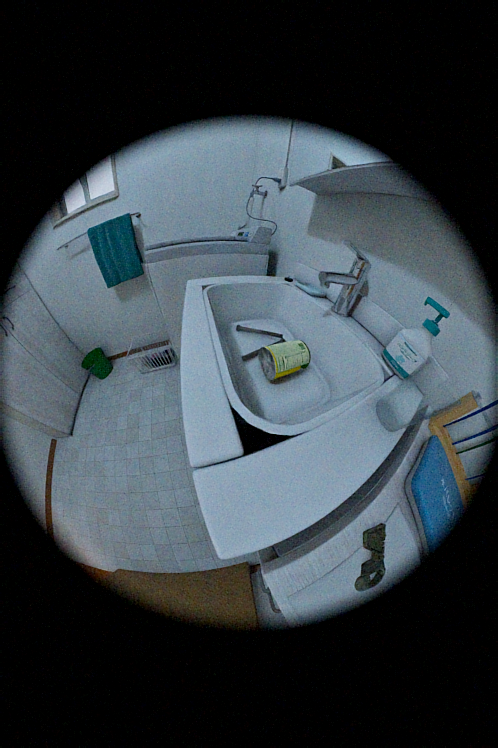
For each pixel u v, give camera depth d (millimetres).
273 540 57
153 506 472
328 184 124
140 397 891
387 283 182
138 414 807
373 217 125
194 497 557
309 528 79
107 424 706
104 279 513
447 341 95
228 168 291
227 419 117
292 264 466
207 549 369
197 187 359
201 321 209
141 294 793
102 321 766
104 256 408
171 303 526
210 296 332
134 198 267
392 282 170
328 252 294
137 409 829
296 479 88
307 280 407
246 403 271
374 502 66
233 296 383
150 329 1063
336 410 131
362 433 112
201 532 432
